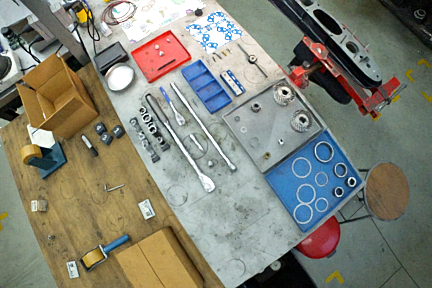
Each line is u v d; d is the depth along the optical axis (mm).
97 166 989
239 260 793
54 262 875
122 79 976
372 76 842
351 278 1532
